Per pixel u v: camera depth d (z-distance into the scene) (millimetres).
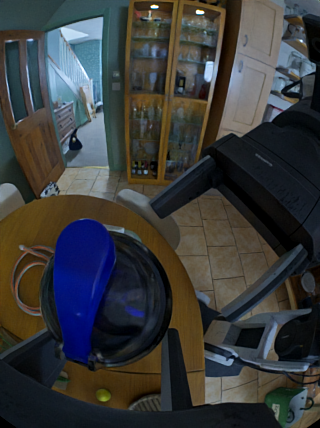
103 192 1859
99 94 4349
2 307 315
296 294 904
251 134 106
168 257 586
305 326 182
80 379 237
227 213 1783
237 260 1368
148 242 625
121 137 1836
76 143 2467
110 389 234
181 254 1391
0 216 727
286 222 76
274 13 409
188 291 498
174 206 129
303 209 66
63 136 2225
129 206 819
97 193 1837
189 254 1396
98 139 2876
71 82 2511
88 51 3202
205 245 1472
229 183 129
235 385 564
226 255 1404
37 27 591
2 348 194
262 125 108
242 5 451
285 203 72
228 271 1289
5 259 457
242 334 388
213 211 1788
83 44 2981
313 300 818
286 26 495
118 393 227
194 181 120
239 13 537
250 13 494
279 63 826
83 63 3478
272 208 84
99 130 3216
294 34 478
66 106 2074
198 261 1351
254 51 761
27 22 408
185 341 376
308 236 61
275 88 1022
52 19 625
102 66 1200
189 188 123
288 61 778
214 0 559
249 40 697
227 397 490
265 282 68
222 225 1655
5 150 1068
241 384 560
